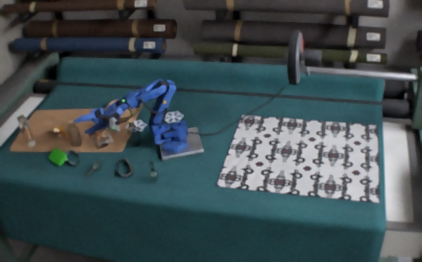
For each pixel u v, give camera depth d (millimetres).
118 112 1494
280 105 1815
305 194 1413
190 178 1519
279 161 1548
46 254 2411
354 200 1372
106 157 1643
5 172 1605
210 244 1488
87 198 1510
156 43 3595
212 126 1741
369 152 1543
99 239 1631
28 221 1693
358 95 1777
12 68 4184
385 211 1321
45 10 3667
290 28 3518
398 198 1361
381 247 1315
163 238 1531
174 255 1572
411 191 1379
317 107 1782
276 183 1465
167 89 1518
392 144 1569
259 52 3429
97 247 1664
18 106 1991
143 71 1992
